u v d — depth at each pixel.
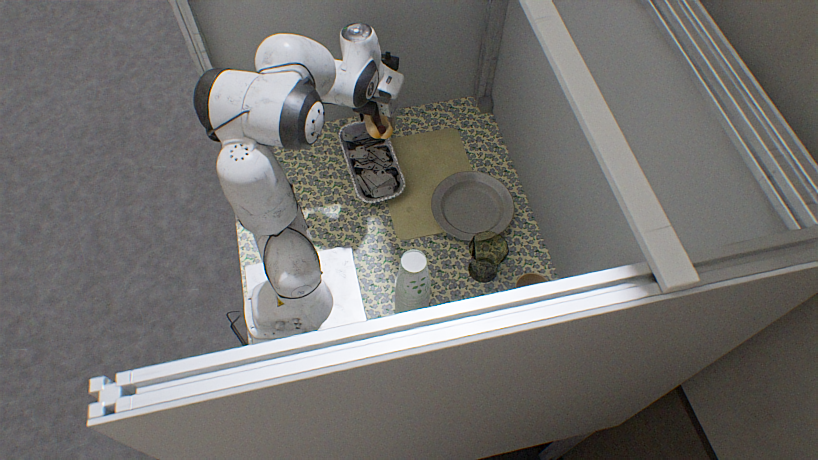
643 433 1.462
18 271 2.535
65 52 3.191
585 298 0.607
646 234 0.626
